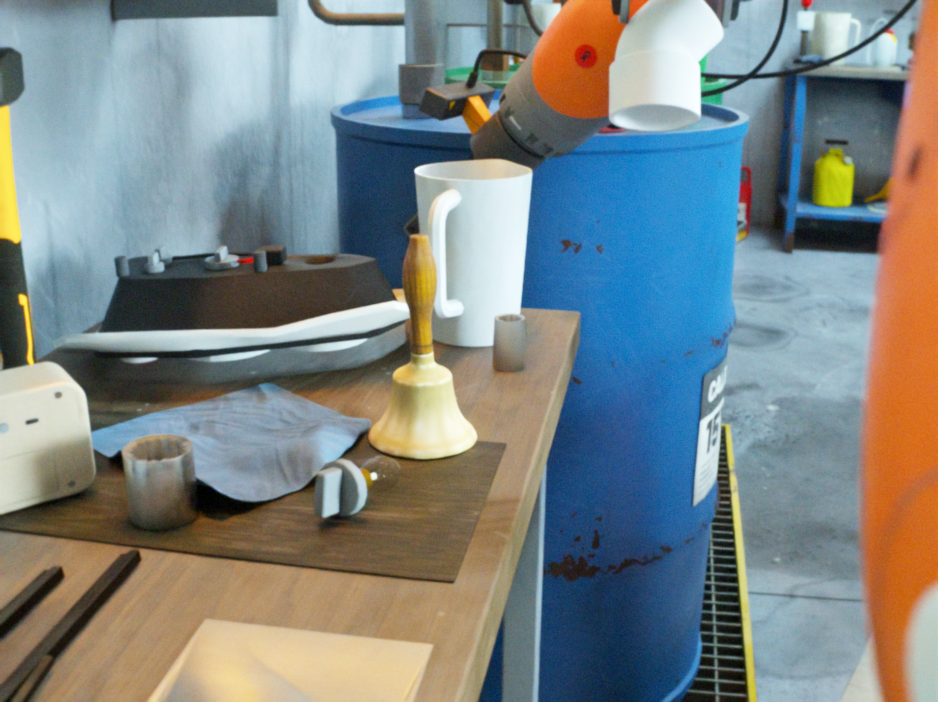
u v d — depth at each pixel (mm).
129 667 547
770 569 2292
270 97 1581
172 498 681
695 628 1645
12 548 662
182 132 1297
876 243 5267
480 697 1512
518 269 1039
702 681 1682
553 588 1439
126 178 1167
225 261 972
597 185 1269
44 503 718
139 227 1206
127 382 947
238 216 1495
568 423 1363
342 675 542
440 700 526
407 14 1487
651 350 1358
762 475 2741
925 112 162
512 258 1025
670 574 1515
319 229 1856
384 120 1504
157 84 1221
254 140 1532
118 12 1096
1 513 699
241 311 940
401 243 1354
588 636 1475
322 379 958
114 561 640
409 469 778
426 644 570
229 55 1419
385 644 570
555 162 1255
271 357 1013
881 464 149
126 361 965
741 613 1864
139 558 645
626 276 1316
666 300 1354
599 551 1431
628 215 1291
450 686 537
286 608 605
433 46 1502
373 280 974
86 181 1083
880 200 5306
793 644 2021
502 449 812
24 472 701
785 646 2016
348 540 678
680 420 1434
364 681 538
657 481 1439
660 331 1364
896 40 5177
